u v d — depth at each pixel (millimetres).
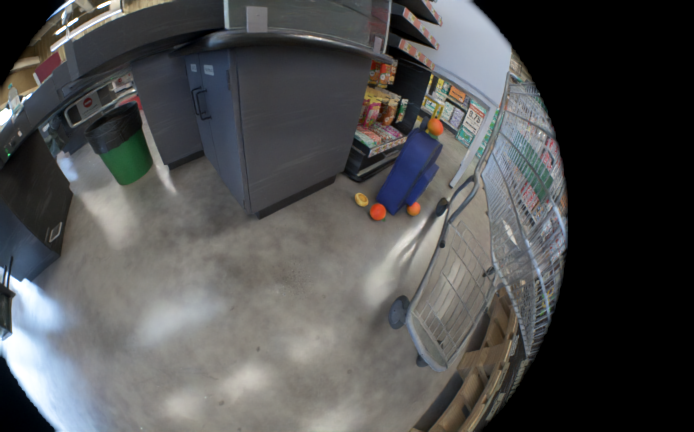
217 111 476
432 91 1233
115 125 666
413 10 310
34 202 459
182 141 932
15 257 316
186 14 161
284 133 515
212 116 538
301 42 256
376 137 861
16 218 286
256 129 456
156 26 152
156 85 622
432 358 291
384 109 831
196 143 994
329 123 579
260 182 614
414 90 777
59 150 1076
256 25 202
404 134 1033
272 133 493
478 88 401
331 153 713
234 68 304
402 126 1021
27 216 382
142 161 966
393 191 751
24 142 317
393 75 658
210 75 394
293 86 407
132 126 772
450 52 416
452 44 353
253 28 205
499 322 272
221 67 322
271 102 415
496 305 345
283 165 615
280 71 357
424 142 554
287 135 527
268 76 355
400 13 242
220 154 655
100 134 634
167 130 831
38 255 479
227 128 469
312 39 257
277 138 516
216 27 211
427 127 572
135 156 897
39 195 515
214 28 212
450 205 641
